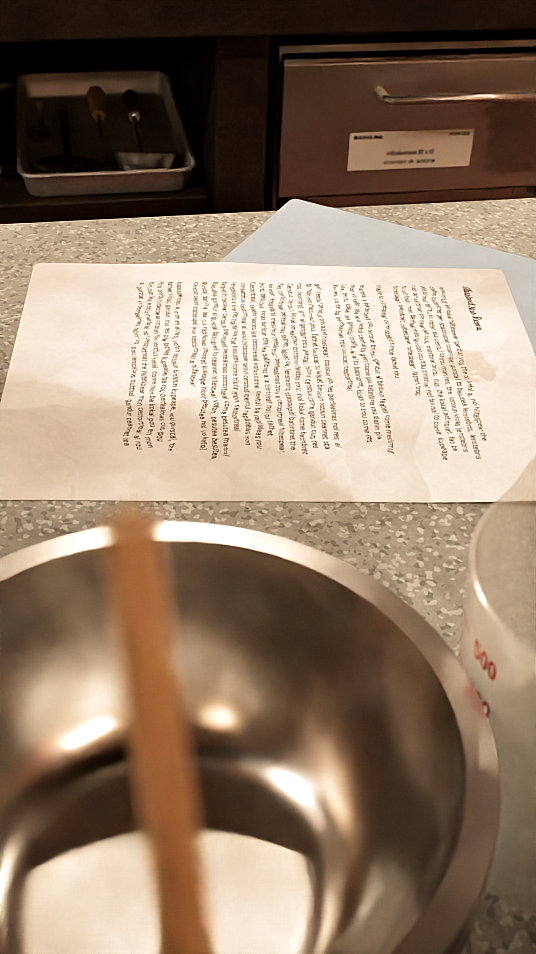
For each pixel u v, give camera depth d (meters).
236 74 1.712
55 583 0.379
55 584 0.379
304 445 0.573
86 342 0.636
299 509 0.537
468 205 0.782
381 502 0.543
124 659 0.086
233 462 0.561
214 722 0.404
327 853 0.373
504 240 0.745
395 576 0.505
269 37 1.690
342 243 0.733
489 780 0.314
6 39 1.595
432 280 0.701
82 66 2.303
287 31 1.656
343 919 0.354
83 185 1.857
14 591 0.370
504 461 0.568
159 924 0.102
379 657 0.368
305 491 0.546
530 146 1.898
